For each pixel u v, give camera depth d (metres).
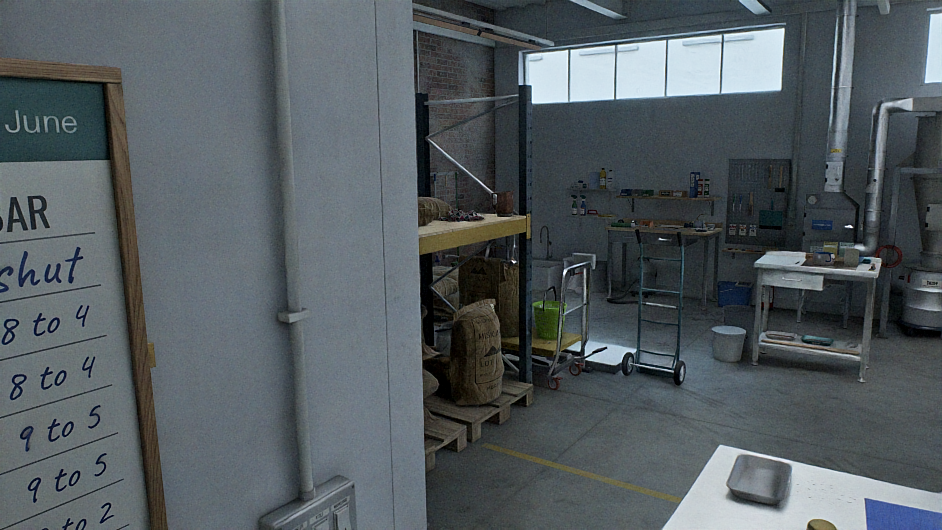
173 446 0.850
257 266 0.937
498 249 9.625
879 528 1.676
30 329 0.687
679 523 1.725
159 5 0.784
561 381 5.248
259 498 0.974
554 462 3.885
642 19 7.935
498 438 4.223
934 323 6.139
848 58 6.411
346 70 1.047
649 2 7.857
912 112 6.529
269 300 0.960
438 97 8.218
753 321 5.894
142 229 0.791
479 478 3.708
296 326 0.976
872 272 4.917
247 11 0.886
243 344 0.928
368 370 1.152
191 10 0.819
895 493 1.848
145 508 0.813
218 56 0.856
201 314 0.869
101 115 0.730
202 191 0.854
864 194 6.878
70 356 0.724
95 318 0.743
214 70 0.853
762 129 7.355
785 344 5.440
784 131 7.229
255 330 0.944
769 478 1.947
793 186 7.224
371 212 1.124
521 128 4.608
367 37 1.080
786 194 7.293
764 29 7.295
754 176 7.457
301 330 0.983
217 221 0.877
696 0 7.548
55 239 0.701
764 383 5.128
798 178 7.219
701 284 8.008
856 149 6.859
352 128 1.070
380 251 1.152
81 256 0.725
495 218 4.524
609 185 8.354
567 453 3.999
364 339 1.137
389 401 1.208
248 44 0.893
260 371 0.957
